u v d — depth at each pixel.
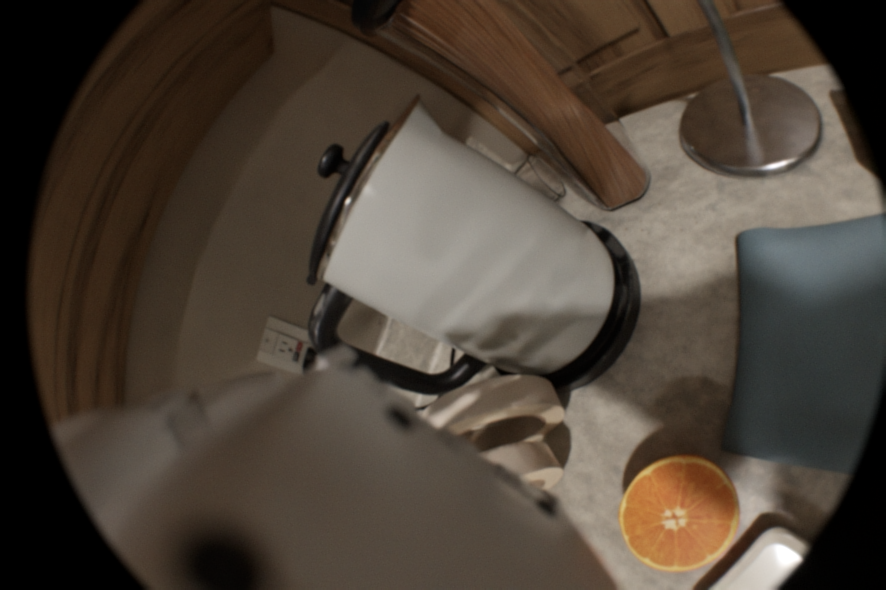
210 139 0.221
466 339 0.158
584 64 0.297
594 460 0.154
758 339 0.084
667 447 0.116
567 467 0.168
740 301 0.108
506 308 0.140
